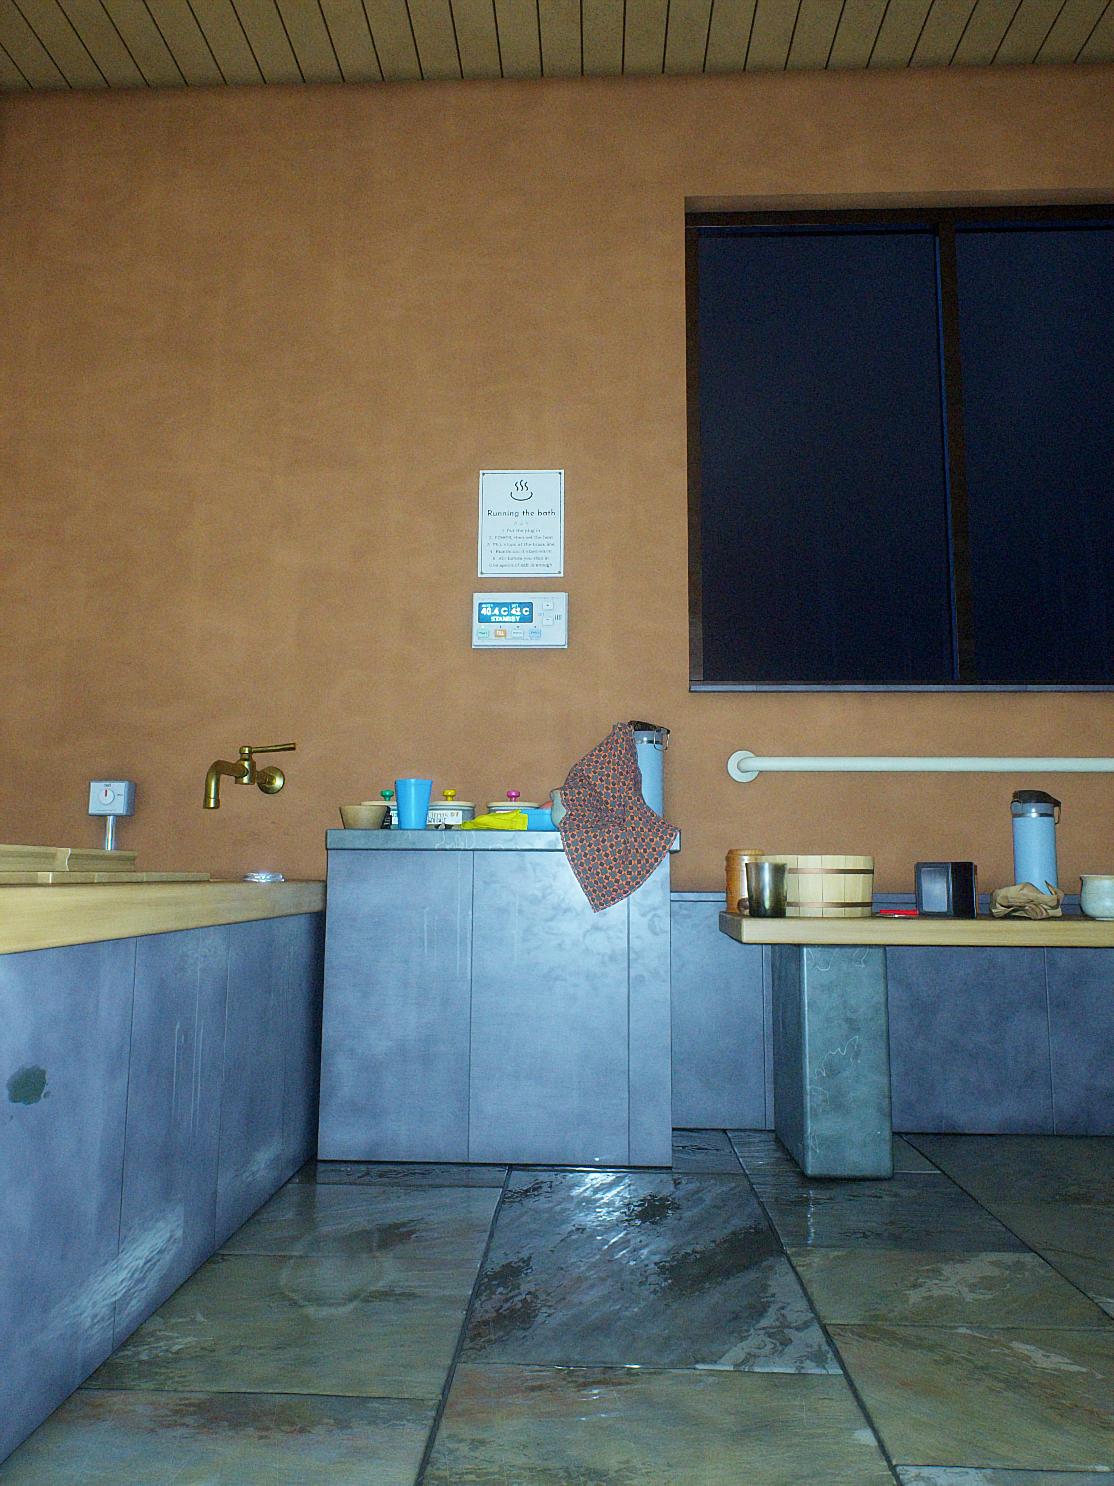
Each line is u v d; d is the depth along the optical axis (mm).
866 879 1910
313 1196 1681
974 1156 1949
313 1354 1128
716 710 2291
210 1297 1278
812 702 2284
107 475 2425
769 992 2169
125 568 2393
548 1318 1223
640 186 2462
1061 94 2446
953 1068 2133
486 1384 1063
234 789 2315
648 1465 920
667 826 1929
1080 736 2249
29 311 2488
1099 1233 1531
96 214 2514
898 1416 1008
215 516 2400
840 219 2493
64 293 2490
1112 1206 1654
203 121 2534
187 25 2363
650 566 2340
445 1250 1442
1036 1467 925
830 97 2470
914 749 2261
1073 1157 1945
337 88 2530
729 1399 1037
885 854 2235
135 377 2454
